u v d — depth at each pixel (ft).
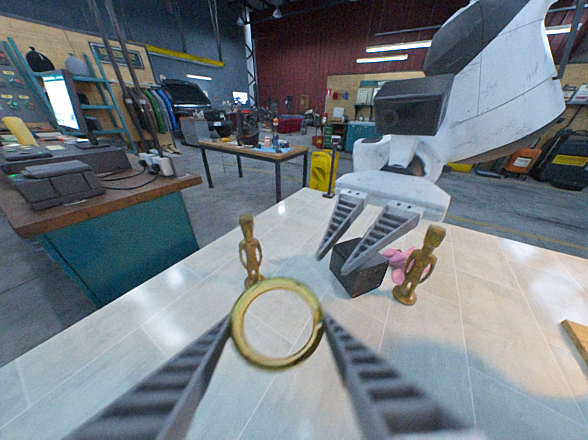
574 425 1.049
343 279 1.720
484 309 1.644
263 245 2.303
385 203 0.748
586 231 8.047
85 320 1.464
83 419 1.014
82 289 2.569
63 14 23.002
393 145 0.768
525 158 13.264
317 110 44.457
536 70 0.643
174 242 3.481
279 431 0.995
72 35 9.277
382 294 1.745
